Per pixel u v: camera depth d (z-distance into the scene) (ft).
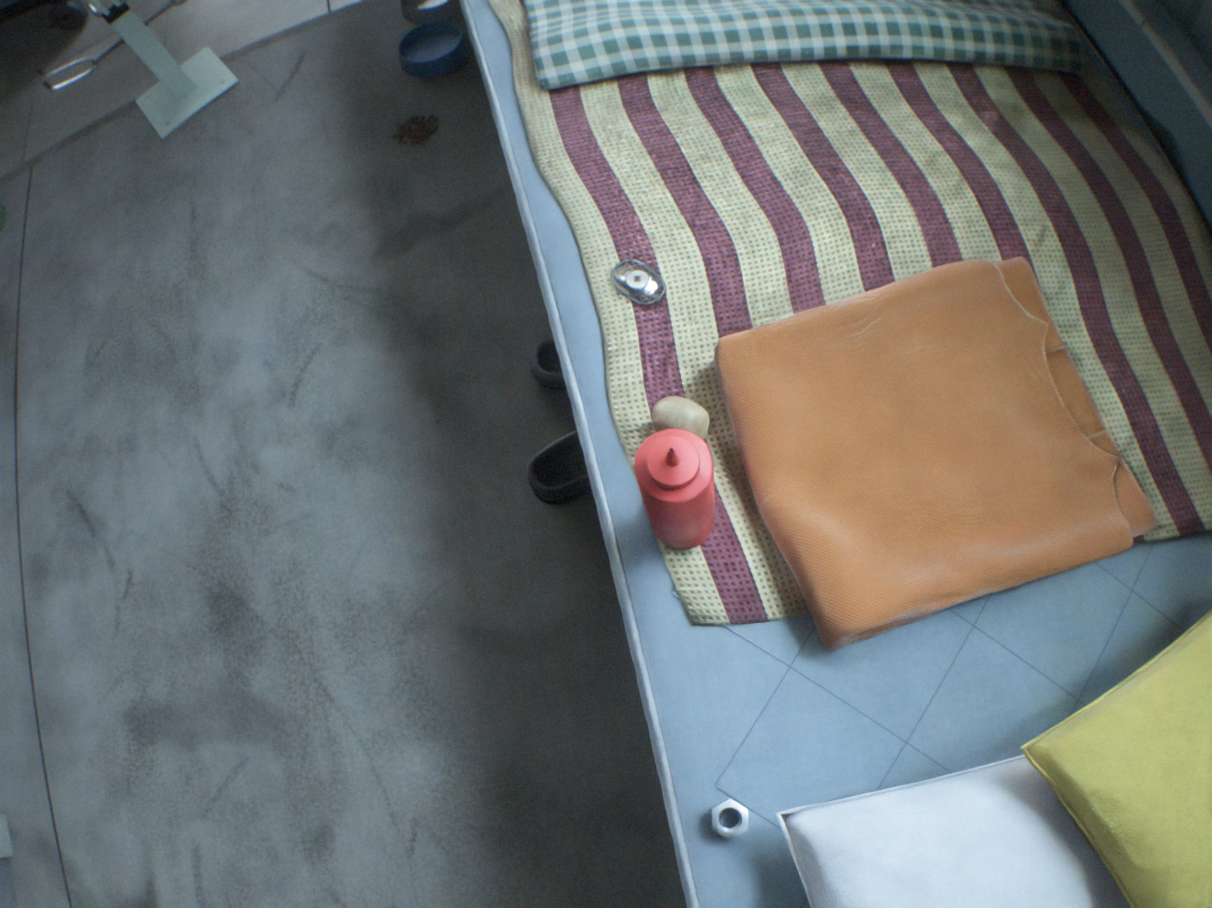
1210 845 1.550
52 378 4.548
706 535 2.328
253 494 4.268
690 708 2.392
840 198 2.316
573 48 2.345
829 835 2.071
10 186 4.745
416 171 4.175
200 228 4.400
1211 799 1.562
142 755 4.348
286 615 4.218
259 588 4.247
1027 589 2.233
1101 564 2.192
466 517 4.075
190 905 4.284
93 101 4.650
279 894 4.197
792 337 2.189
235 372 4.313
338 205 4.246
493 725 4.032
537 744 3.997
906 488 2.222
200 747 4.286
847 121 2.318
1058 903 1.831
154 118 4.501
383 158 4.212
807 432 2.258
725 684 2.375
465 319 4.101
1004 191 2.212
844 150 2.315
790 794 2.339
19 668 4.516
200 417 4.341
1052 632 2.218
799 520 2.222
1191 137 2.009
